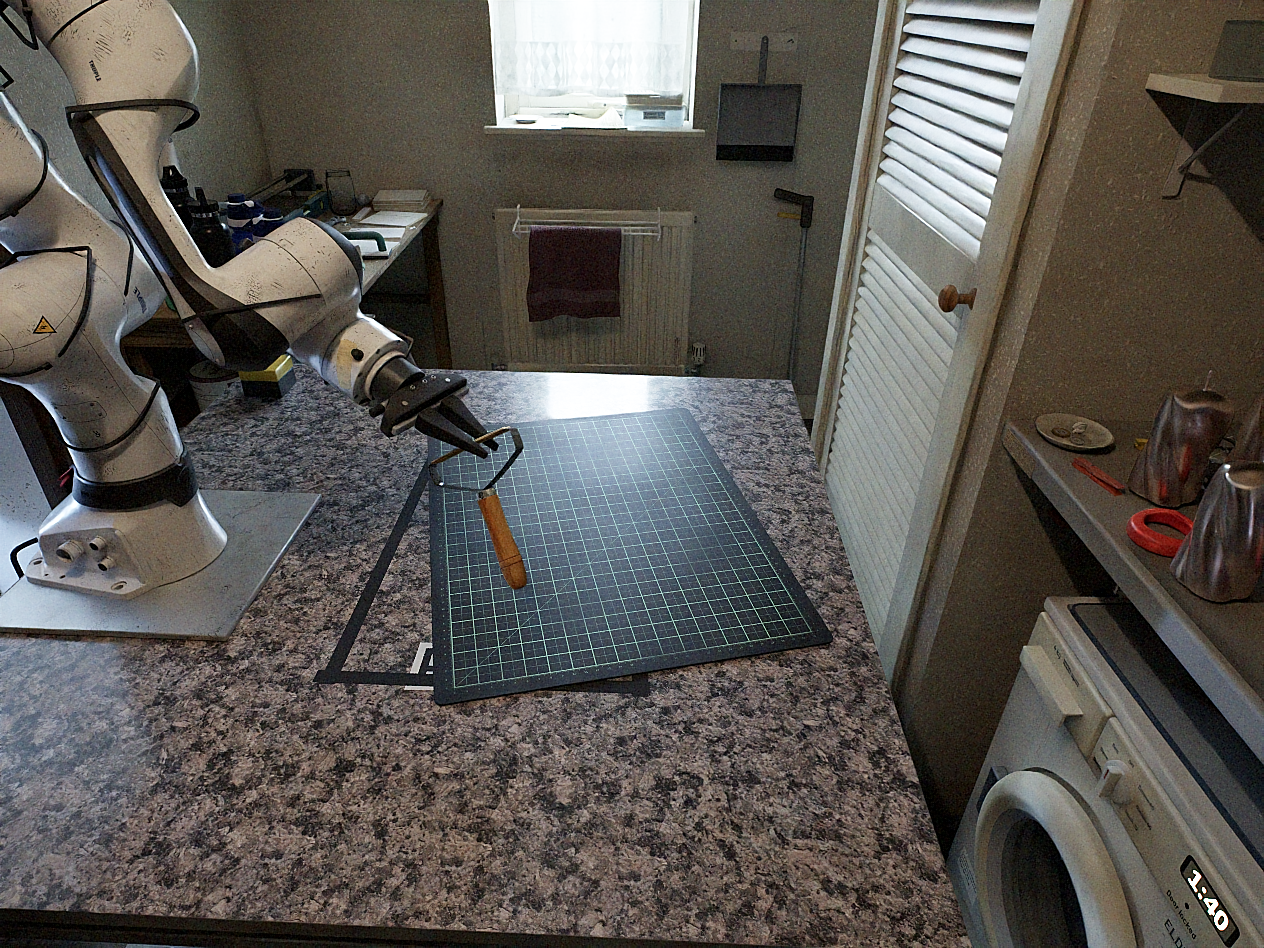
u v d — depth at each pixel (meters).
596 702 0.820
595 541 1.052
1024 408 1.090
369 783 0.732
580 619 0.922
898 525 1.510
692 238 2.622
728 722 0.800
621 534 1.067
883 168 1.609
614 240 2.453
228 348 0.742
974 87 1.187
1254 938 0.714
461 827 0.696
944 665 1.350
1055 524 1.193
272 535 1.042
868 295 1.715
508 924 0.624
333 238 0.794
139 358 1.769
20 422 1.631
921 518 1.316
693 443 1.283
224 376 1.816
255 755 0.757
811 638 0.901
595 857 0.674
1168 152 0.914
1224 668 0.692
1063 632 1.035
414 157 2.542
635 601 0.951
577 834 0.692
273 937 0.661
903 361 1.492
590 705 0.816
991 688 1.379
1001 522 1.192
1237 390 1.074
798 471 1.220
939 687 1.378
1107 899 0.895
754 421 1.359
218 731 0.780
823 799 0.726
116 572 0.945
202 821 0.696
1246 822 0.778
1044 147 0.967
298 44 2.374
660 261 2.663
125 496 0.895
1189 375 1.062
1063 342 1.038
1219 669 0.694
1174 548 0.818
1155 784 0.851
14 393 1.583
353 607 0.938
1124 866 0.905
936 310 1.350
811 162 2.544
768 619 0.927
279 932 0.632
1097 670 0.962
